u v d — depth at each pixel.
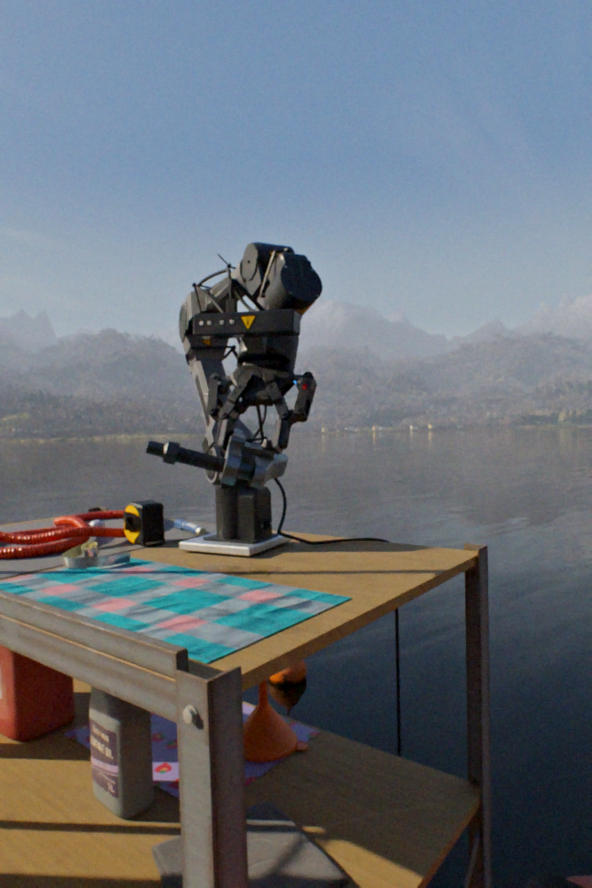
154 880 0.682
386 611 0.608
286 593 0.645
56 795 0.852
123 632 0.468
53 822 0.791
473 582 0.851
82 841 0.752
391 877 0.677
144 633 0.524
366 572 0.738
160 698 0.436
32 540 0.915
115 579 0.727
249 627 0.534
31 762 0.941
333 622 0.546
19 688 1.000
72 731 1.038
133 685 0.456
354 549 0.885
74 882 0.682
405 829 0.760
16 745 0.995
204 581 0.708
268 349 0.704
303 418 0.692
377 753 0.945
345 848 0.728
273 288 0.705
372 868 0.693
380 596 0.628
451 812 0.791
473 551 0.844
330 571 0.749
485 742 0.829
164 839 0.753
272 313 0.647
